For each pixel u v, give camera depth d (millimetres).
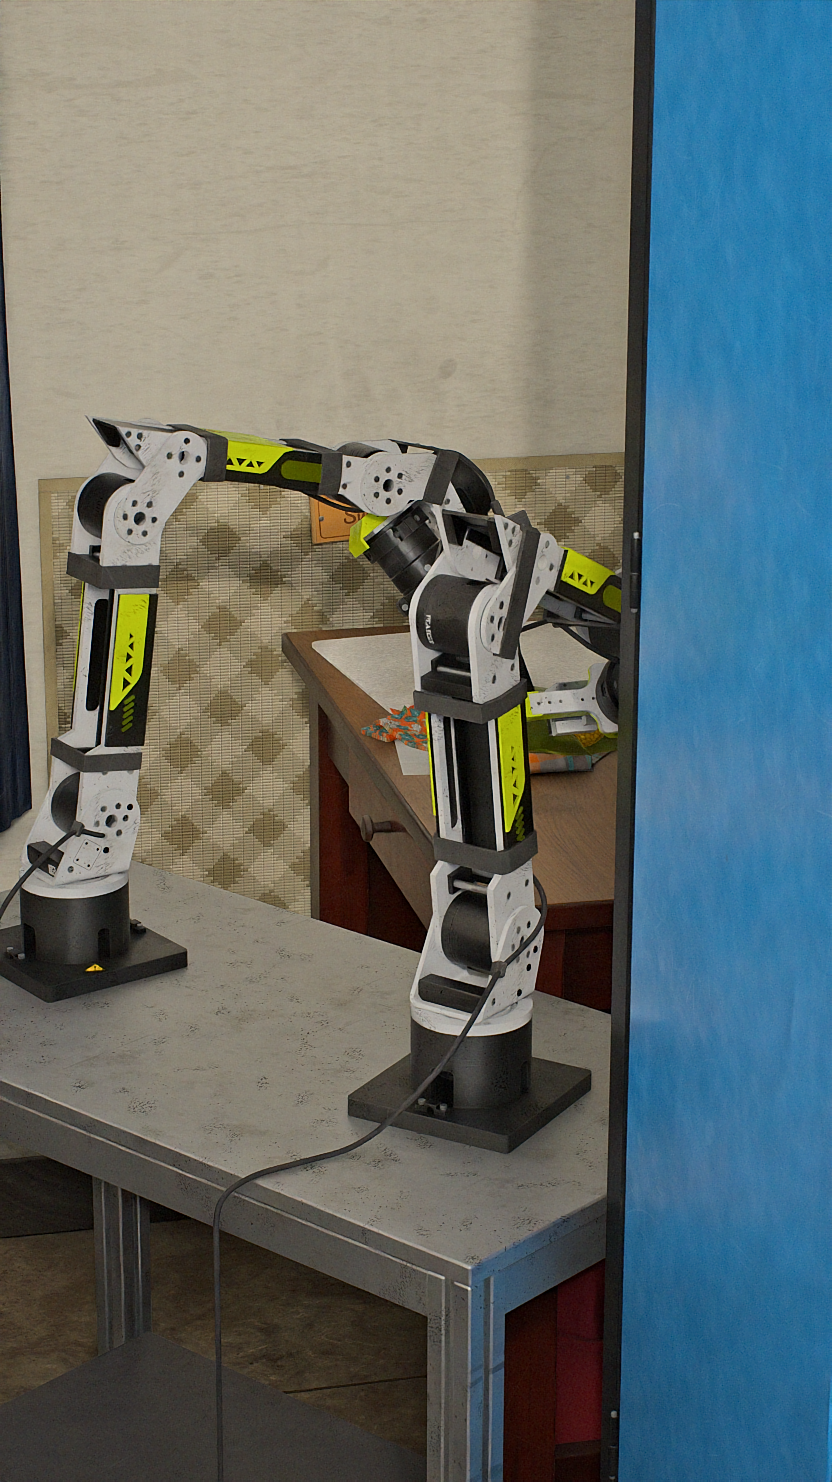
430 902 2915
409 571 2731
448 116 3413
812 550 1713
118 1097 2399
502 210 3458
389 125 3401
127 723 2606
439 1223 2192
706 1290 1995
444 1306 2155
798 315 1710
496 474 3541
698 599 1919
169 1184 2326
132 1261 3020
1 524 3342
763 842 1827
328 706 3254
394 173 3418
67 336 3389
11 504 3365
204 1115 2367
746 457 1812
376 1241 2185
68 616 3475
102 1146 2370
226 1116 2365
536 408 3535
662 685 2004
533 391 3528
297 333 3446
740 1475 1950
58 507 3436
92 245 3366
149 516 2565
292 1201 2235
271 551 3507
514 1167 2280
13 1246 3656
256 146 3375
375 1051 2486
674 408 1941
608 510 3585
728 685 1872
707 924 1943
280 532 3502
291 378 3460
